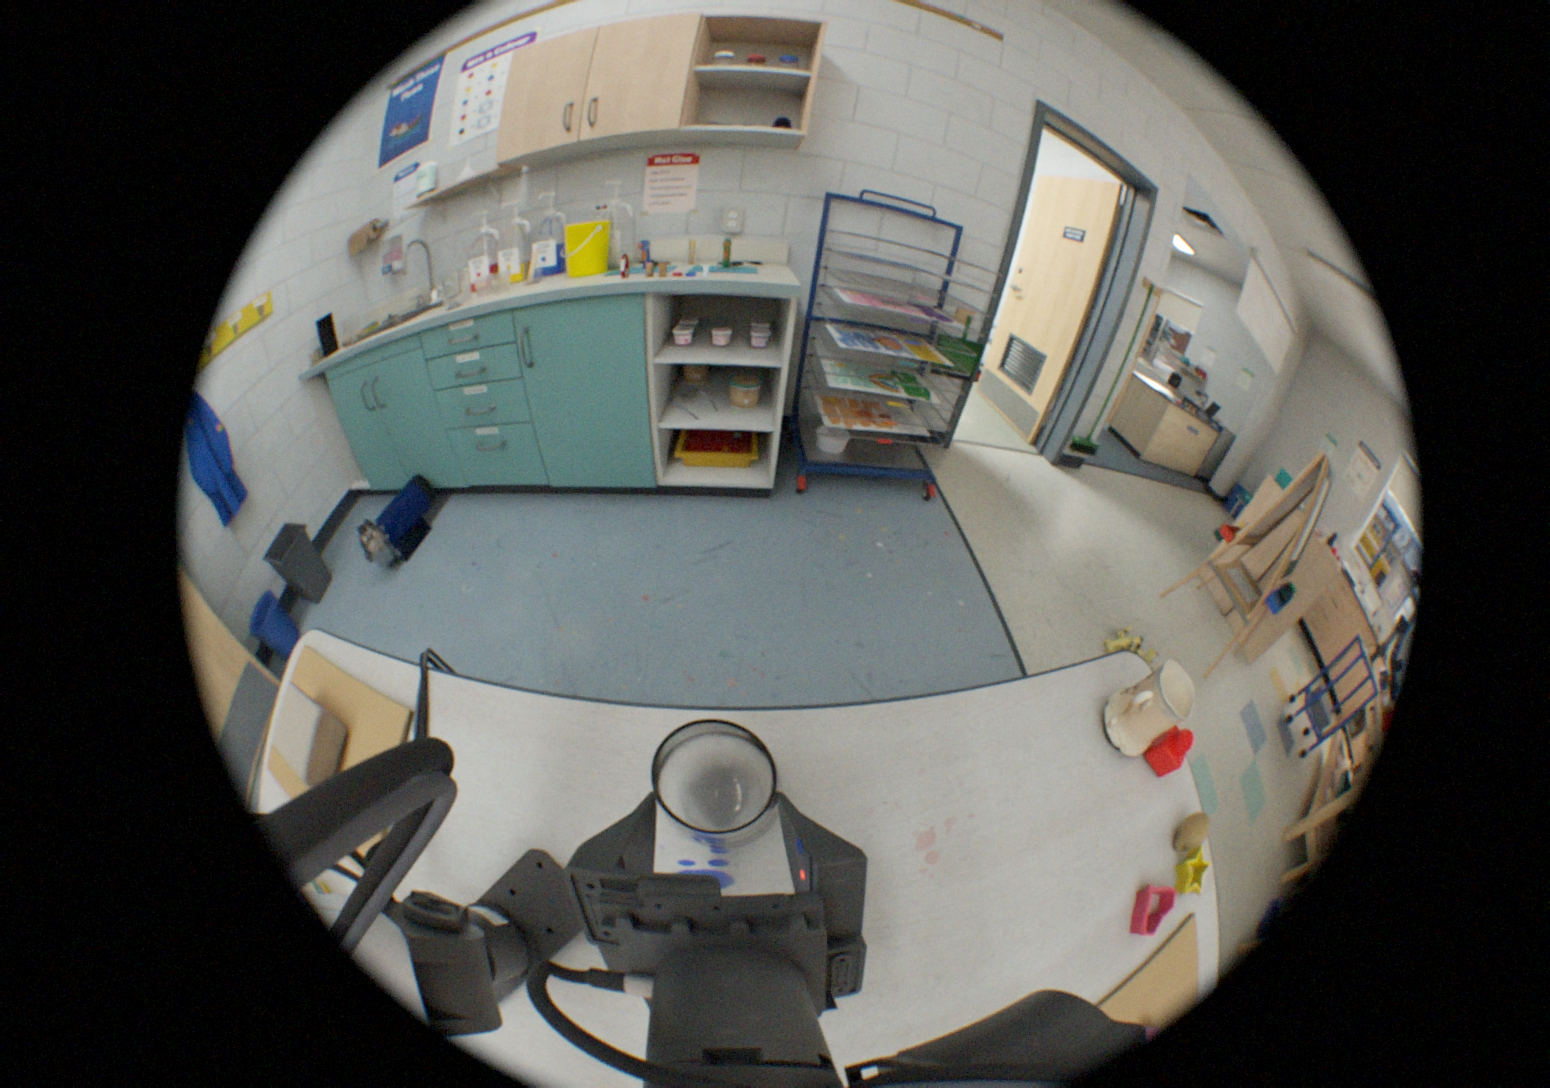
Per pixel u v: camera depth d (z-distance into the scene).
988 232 1.267
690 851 0.207
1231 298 2.114
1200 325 2.842
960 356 1.696
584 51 0.372
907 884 0.200
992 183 1.084
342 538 0.982
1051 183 1.545
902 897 0.191
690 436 1.599
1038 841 0.218
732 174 1.068
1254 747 0.729
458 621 0.938
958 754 0.286
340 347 0.712
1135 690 0.275
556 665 0.937
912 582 1.362
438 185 0.671
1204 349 2.899
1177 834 0.175
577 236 0.872
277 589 0.524
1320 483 0.477
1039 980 0.106
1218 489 2.748
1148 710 0.243
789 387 1.812
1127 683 0.342
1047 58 0.465
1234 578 1.082
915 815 0.244
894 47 0.607
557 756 0.236
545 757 0.232
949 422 2.010
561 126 0.601
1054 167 1.621
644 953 0.068
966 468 2.007
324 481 0.882
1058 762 0.275
